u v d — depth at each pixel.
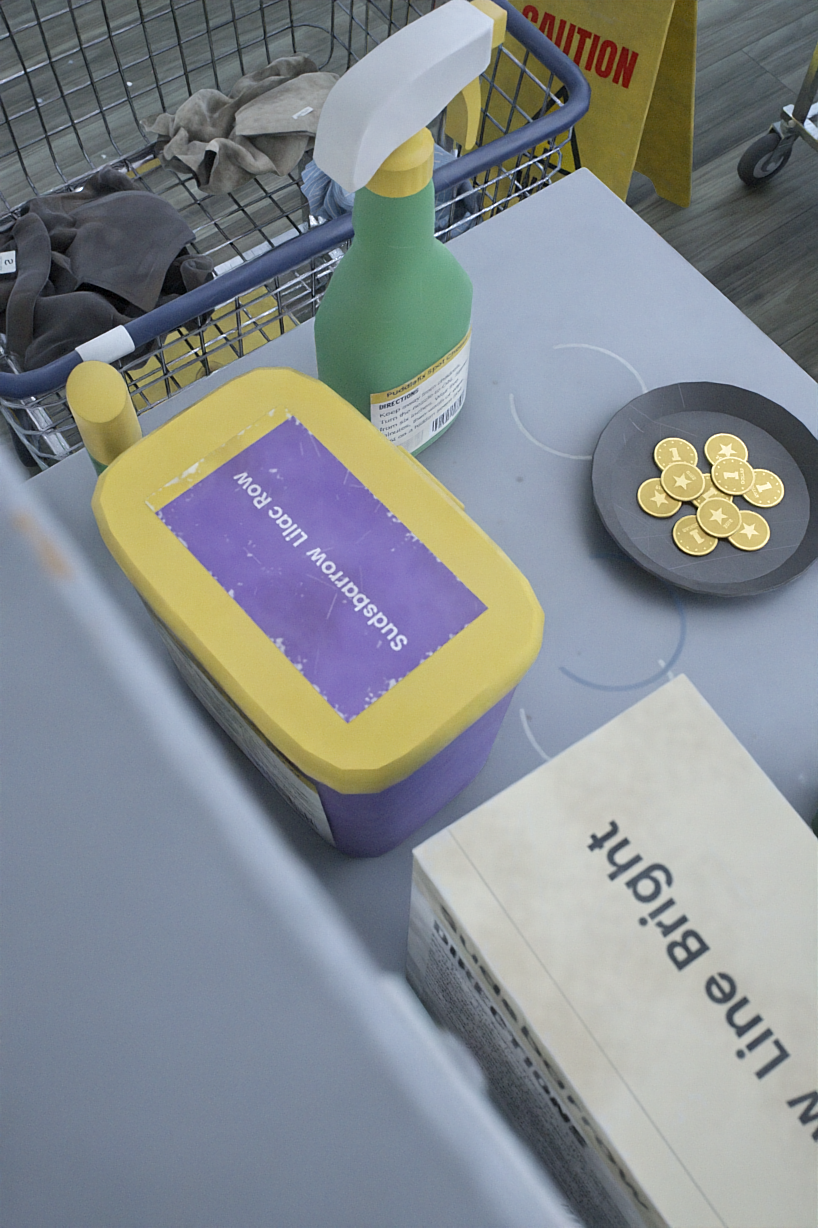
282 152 1.394
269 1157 0.066
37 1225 0.064
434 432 0.708
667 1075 0.337
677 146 1.860
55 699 0.078
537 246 0.797
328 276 1.850
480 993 0.396
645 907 0.357
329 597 0.487
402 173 0.528
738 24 2.218
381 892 0.611
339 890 0.611
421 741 0.462
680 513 0.706
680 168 1.910
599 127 1.635
